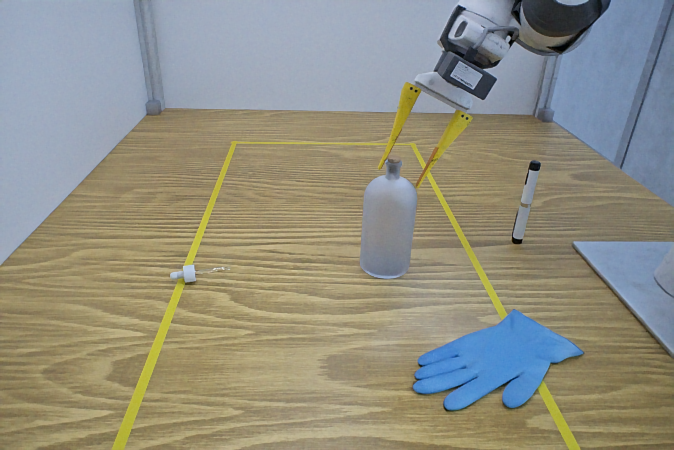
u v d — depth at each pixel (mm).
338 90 1637
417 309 756
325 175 1192
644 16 3065
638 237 976
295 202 1060
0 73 819
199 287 786
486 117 1663
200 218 984
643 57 3072
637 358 679
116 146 1314
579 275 852
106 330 692
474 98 1674
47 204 969
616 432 571
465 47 696
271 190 1108
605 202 1112
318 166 1240
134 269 823
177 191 1088
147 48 1516
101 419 563
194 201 1048
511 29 658
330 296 777
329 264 856
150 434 548
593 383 636
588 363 667
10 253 848
